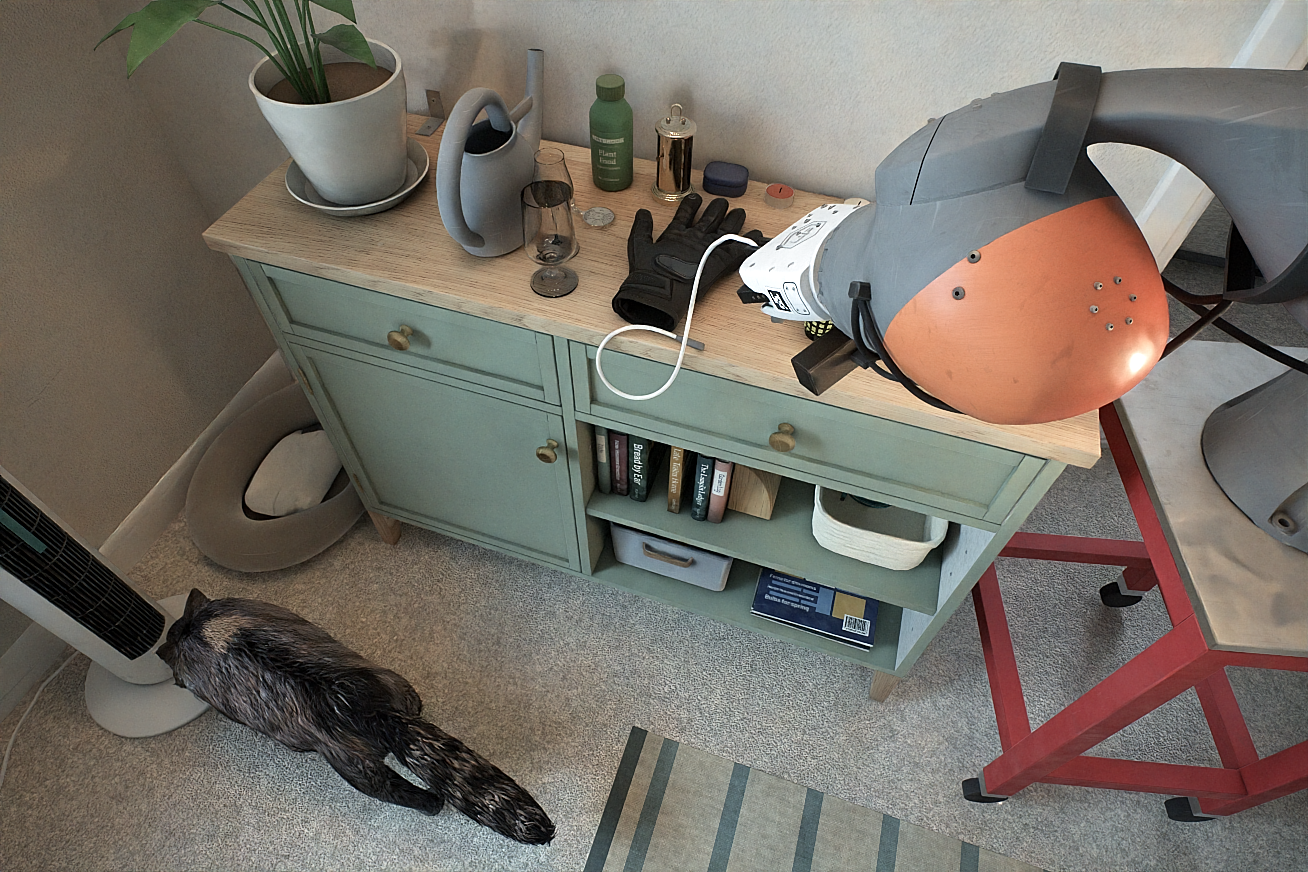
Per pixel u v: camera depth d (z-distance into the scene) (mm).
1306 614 747
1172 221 899
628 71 995
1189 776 1118
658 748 1330
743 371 821
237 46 1171
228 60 1198
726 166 1011
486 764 1124
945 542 1162
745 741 1344
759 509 1175
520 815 1104
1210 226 1985
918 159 368
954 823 1264
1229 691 1198
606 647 1450
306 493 1576
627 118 944
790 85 940
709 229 930
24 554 1113
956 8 818
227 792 1283
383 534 1552
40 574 1093
